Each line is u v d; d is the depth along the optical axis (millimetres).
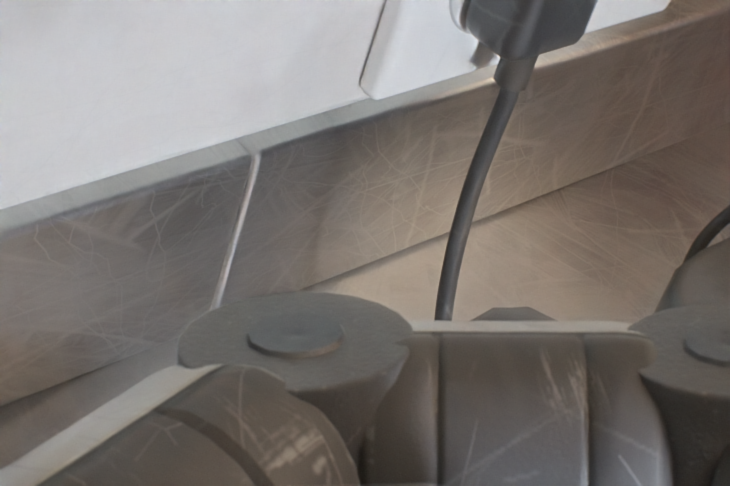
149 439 140
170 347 592
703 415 150
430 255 674
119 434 141
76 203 513
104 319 556
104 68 413
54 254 515
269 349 157
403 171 630
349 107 594
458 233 533
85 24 399
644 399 153
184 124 450
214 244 573
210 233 567
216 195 555
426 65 497
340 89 491
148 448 139
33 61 394
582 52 671
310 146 576
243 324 164
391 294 648
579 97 691
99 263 534
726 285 634
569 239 708
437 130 628
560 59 662
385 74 486
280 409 148
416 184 643
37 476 136
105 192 520
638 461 152
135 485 134
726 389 150
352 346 159
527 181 707
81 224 515
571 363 156
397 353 157
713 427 151
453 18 491
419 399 154
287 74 468
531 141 686
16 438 540
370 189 622
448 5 485
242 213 574
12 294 513
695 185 768
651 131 761
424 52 492
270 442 145
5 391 543
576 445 152
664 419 153
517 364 156
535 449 152
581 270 694
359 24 477
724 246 654
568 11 484
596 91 698
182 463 138
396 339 160
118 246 535
